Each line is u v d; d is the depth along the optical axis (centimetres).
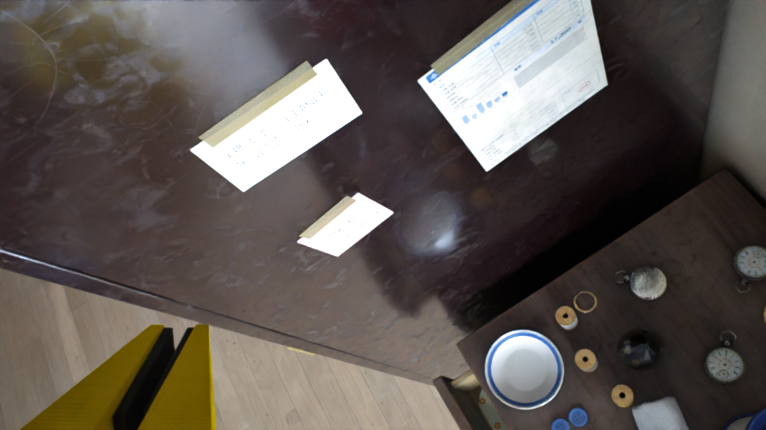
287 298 70.5
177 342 214.3
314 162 53.0
